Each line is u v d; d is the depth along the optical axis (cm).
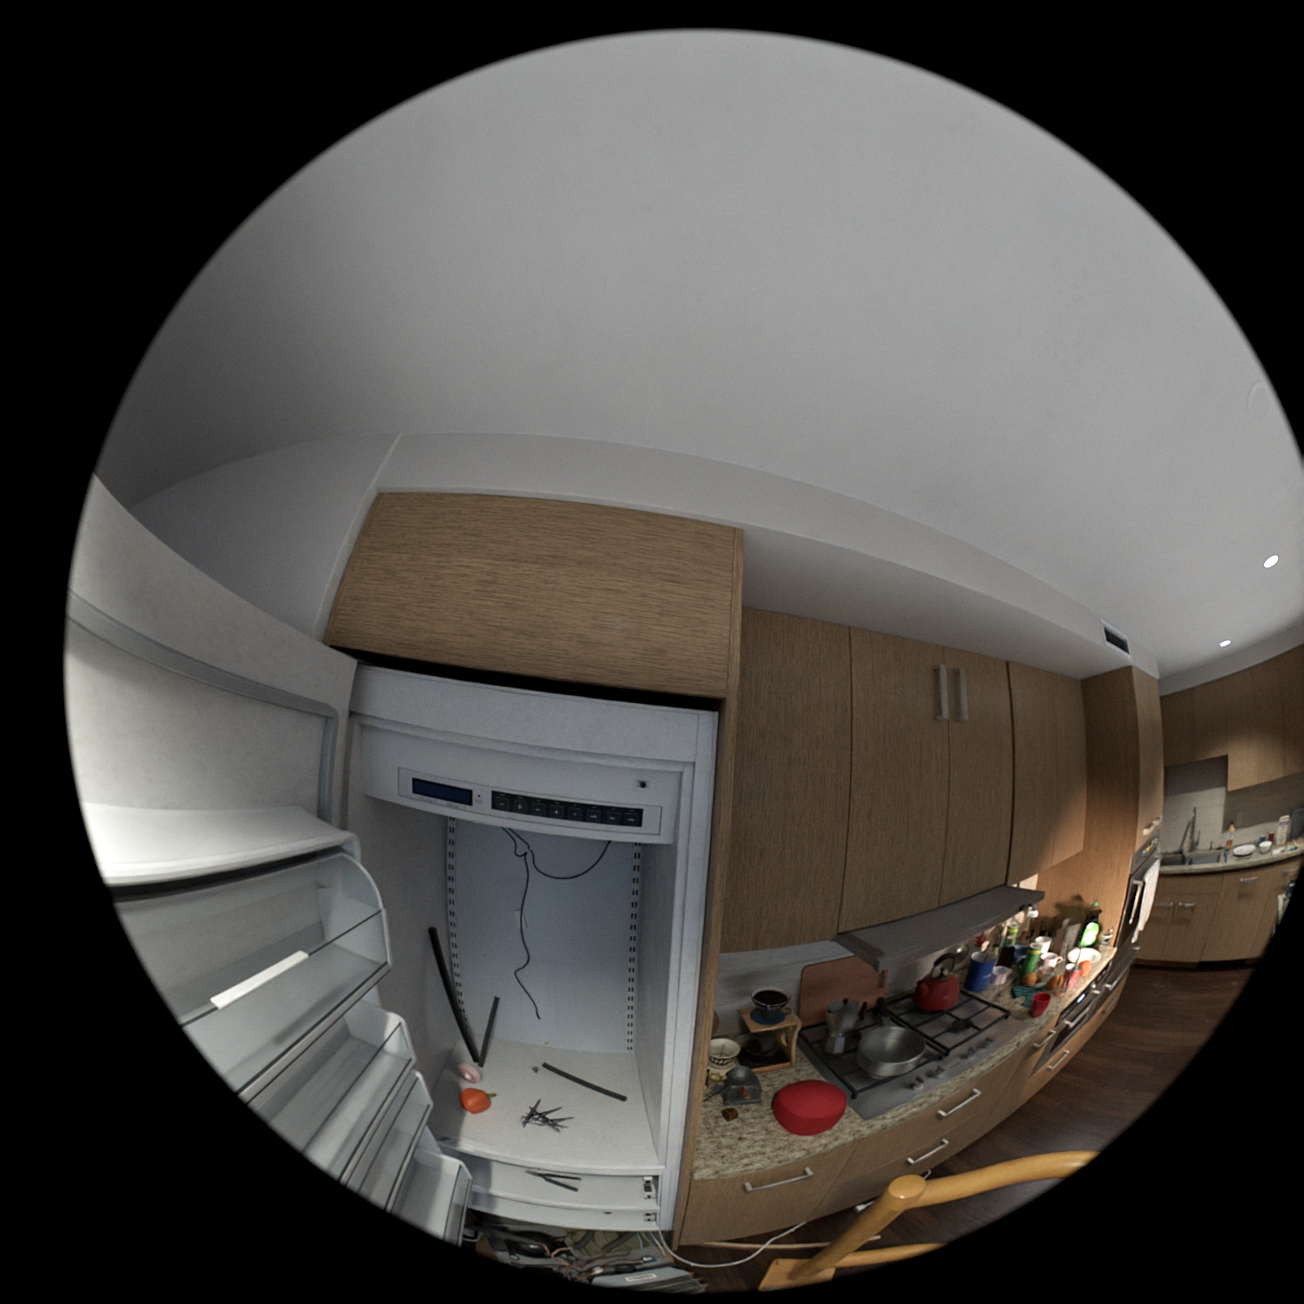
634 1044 82.6
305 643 32.5
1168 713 158.5
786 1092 55.4
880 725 103.9
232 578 38.4
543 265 29.4
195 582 12.8
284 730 28.5
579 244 27.2
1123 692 114.1
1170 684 156.1
